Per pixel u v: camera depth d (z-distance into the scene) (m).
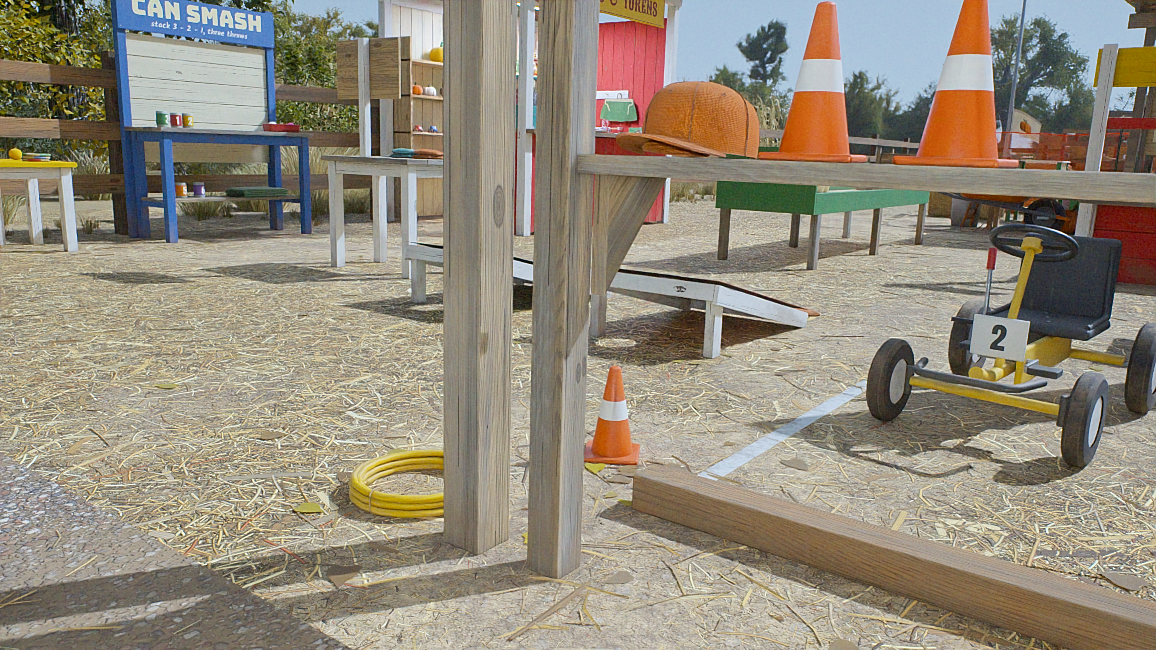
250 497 1.805
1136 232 5.564
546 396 1.447
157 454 2.032
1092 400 2.052
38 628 1.296
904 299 4.668
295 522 1.694
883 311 4.276
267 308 3.839
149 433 2.174
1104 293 2.679
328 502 1.793
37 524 1.640
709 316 3.143
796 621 1.392
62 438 2.118
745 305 3.277
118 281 4.420
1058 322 2.587
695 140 1.341
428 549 1.599
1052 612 1.340
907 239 8.249
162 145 5.945
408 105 8.078
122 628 1.303
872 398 2.392
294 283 4.537
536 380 1.455
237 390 2.571
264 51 6.970
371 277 4.825
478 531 1.571
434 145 8.740
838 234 8.548
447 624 1.350
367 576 1.492
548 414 1.450
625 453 2.087
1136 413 2.639
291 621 1.337
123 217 6.481
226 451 2.066
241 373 2.759
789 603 1.448
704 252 6.595
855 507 1.856
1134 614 1.291
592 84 1.366
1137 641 1.276
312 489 1.857
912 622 1.395
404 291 4.401
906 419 2.501
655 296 3.864
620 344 3.352
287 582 1.463
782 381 2.879
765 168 1.176
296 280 4.636
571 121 1.337
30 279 4.376
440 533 1.667
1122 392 2.881
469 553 1.589
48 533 1.604
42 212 8.110
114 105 6.312
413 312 3.857
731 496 1.688
